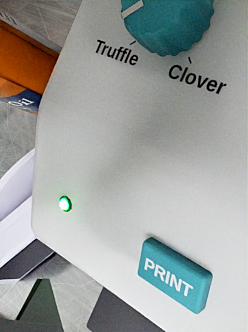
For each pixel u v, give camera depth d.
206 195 0.145
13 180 0.290
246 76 0.144
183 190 0.150
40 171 0.197
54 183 0.193
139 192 0.163
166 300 0.167
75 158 0.181
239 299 0.146
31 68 0.267
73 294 0.291
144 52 0.166
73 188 0.186
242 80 0.144
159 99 0.159
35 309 0.124
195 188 0.148
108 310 0.235
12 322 0.077
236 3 0.150
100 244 0.183
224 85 0.146
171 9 0.144
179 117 0.154
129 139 0.163
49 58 0.277
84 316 0.284
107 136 0.169
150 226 0.163
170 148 0.153
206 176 0.145
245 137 0.141
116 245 0.177
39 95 0.281
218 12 0.153
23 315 0.120
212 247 0.148
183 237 0.155
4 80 0.258
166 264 0.156
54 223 0.200
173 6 0.143
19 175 0.290
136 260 0.172
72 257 0.197
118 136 0.166
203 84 0.150
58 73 0.186
